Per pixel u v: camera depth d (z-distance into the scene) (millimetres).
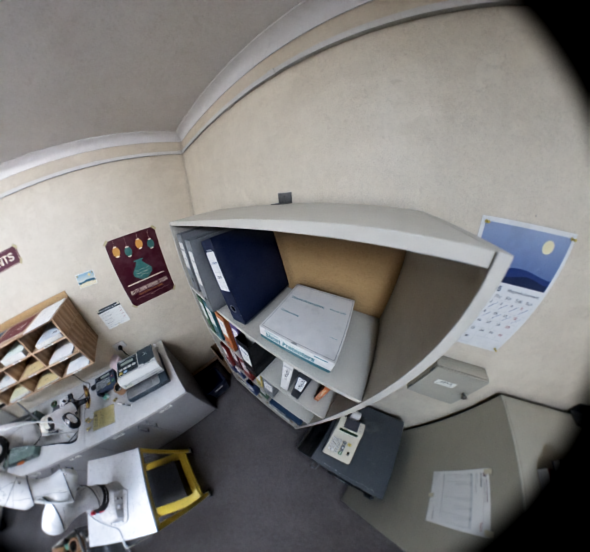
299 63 207
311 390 434
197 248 457
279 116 366
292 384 484
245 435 754
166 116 575
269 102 356
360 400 167
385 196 261
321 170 369
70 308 507
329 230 143
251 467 462
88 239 614
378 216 151
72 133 300
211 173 776
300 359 318
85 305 625
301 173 422
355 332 339
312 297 465
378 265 319
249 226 239
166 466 335
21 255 272
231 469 450
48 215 385
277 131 403
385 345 210
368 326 339
